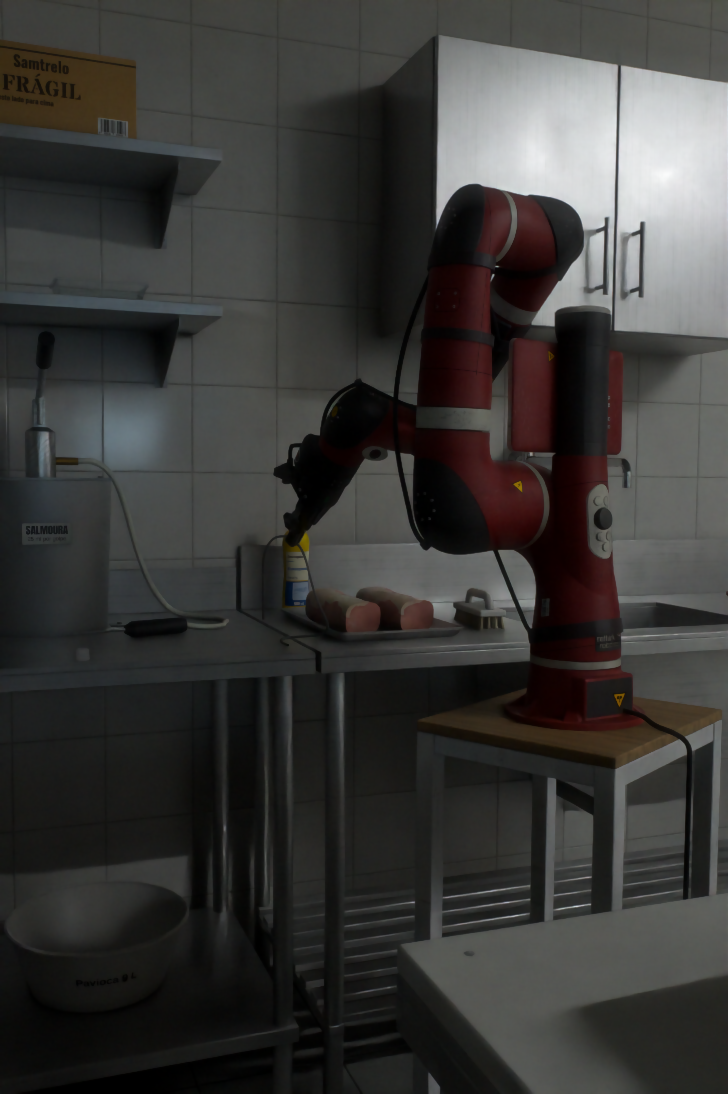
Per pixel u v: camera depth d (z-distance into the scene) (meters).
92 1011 1.977
